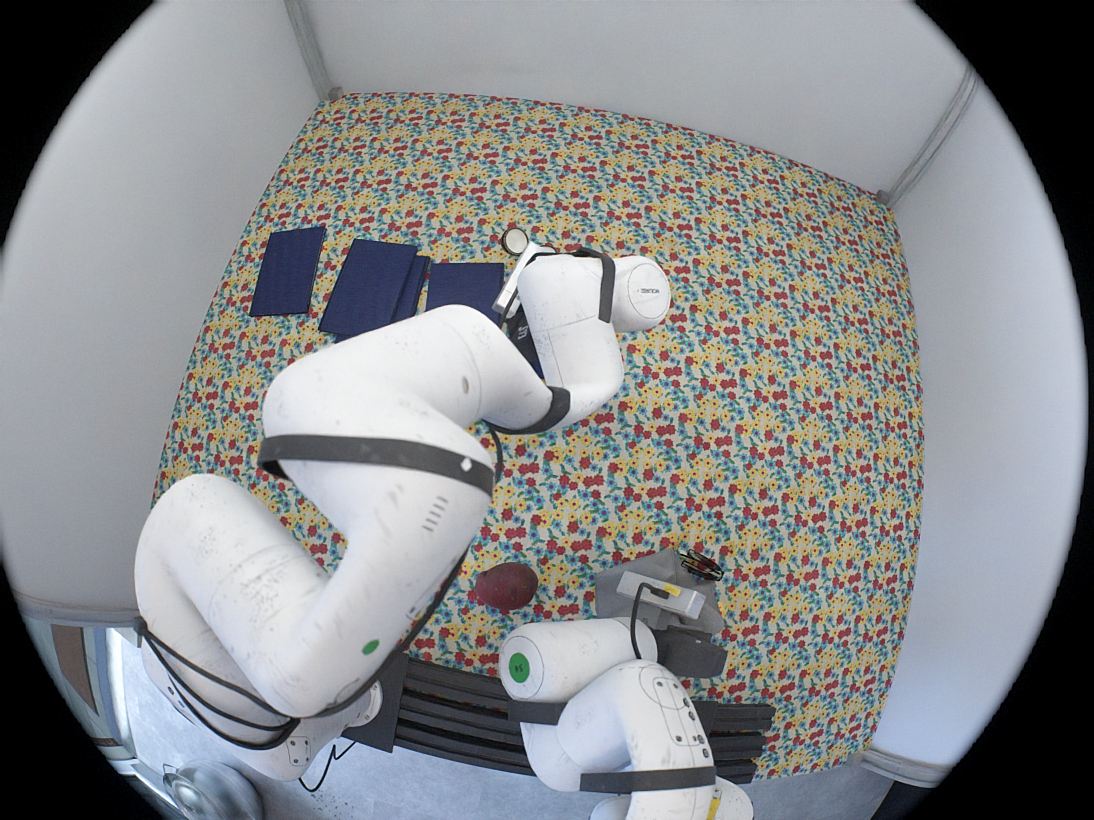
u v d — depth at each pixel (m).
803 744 0.654
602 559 0.761
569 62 0.900
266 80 0.802
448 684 0.674
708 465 0.801
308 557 0.271
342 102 1.043
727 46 0.752
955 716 0.416
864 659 0.695
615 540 0.769
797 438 0.813
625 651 0.403
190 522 0.245
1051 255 0.358
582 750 0.302
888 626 0.710
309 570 0.255
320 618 0.209
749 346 0.859
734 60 0.782
